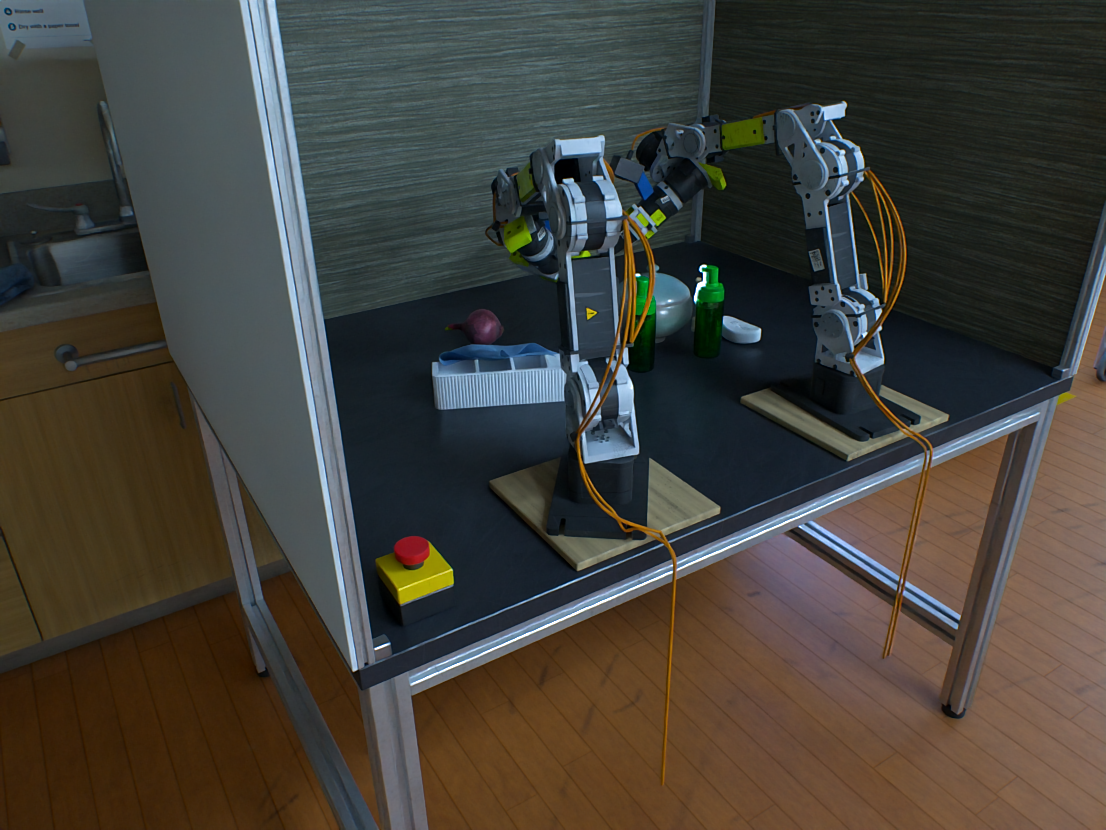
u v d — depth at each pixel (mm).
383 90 1712
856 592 2274
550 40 1856
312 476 834
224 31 678
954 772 1771
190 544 2129
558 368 1445
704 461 1288
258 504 1193
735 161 2094
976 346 1638
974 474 2771
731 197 2138
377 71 1691
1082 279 1467
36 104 2114
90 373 1851
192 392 1526
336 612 911
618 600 1121
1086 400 3205
